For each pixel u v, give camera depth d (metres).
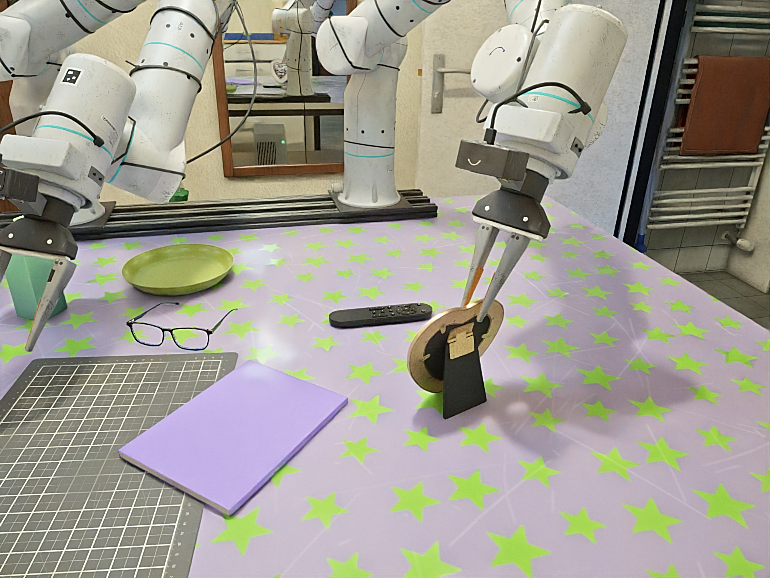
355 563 0.556
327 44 1.241
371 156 1.378
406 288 1.100
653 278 1.167
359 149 1.374
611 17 0.674
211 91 2.194
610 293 1.101
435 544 0.578
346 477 0.658
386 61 1.310
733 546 0.581
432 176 2.255
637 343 0.937
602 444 0.717
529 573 0.550
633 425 0.751
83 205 0.805
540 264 1.218
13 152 0.711
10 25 1.029
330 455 0.689
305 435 0.704
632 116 2.302
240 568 0.548
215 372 0.833
